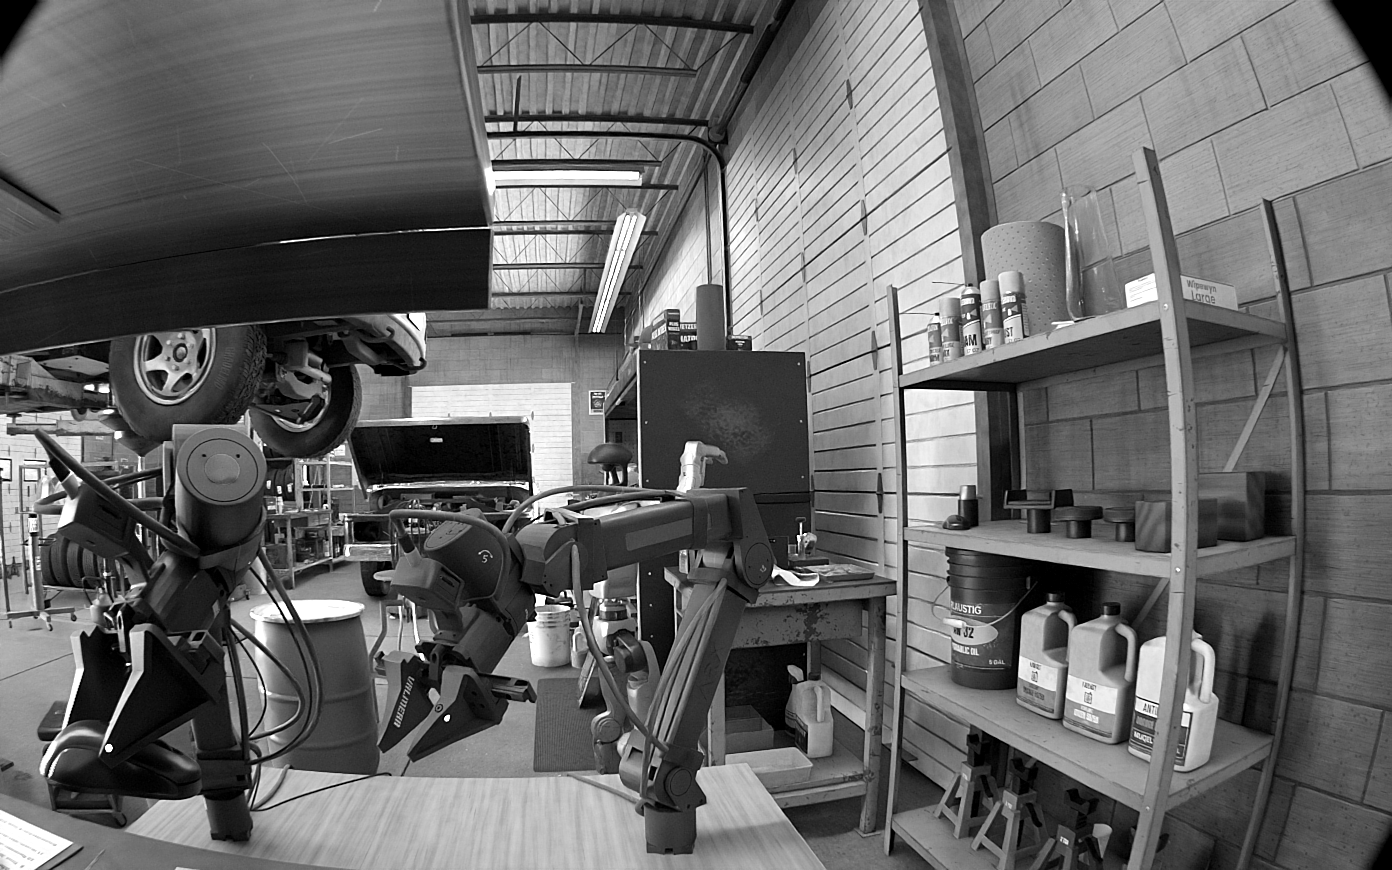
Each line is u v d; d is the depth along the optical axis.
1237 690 1.173
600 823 0.832
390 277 0.167
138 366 2.374
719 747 2.050
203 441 0.367
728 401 2.819
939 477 2.521
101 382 2.698
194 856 0.442
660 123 6.253
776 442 2.850
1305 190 0.927
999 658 1.724
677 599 2.613
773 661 2.831
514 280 11.699
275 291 0.161
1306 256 0.963
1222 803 1.148
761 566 0.831
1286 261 1.020
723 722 2.053
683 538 0.769
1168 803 0.943
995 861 1.605
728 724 2.468
